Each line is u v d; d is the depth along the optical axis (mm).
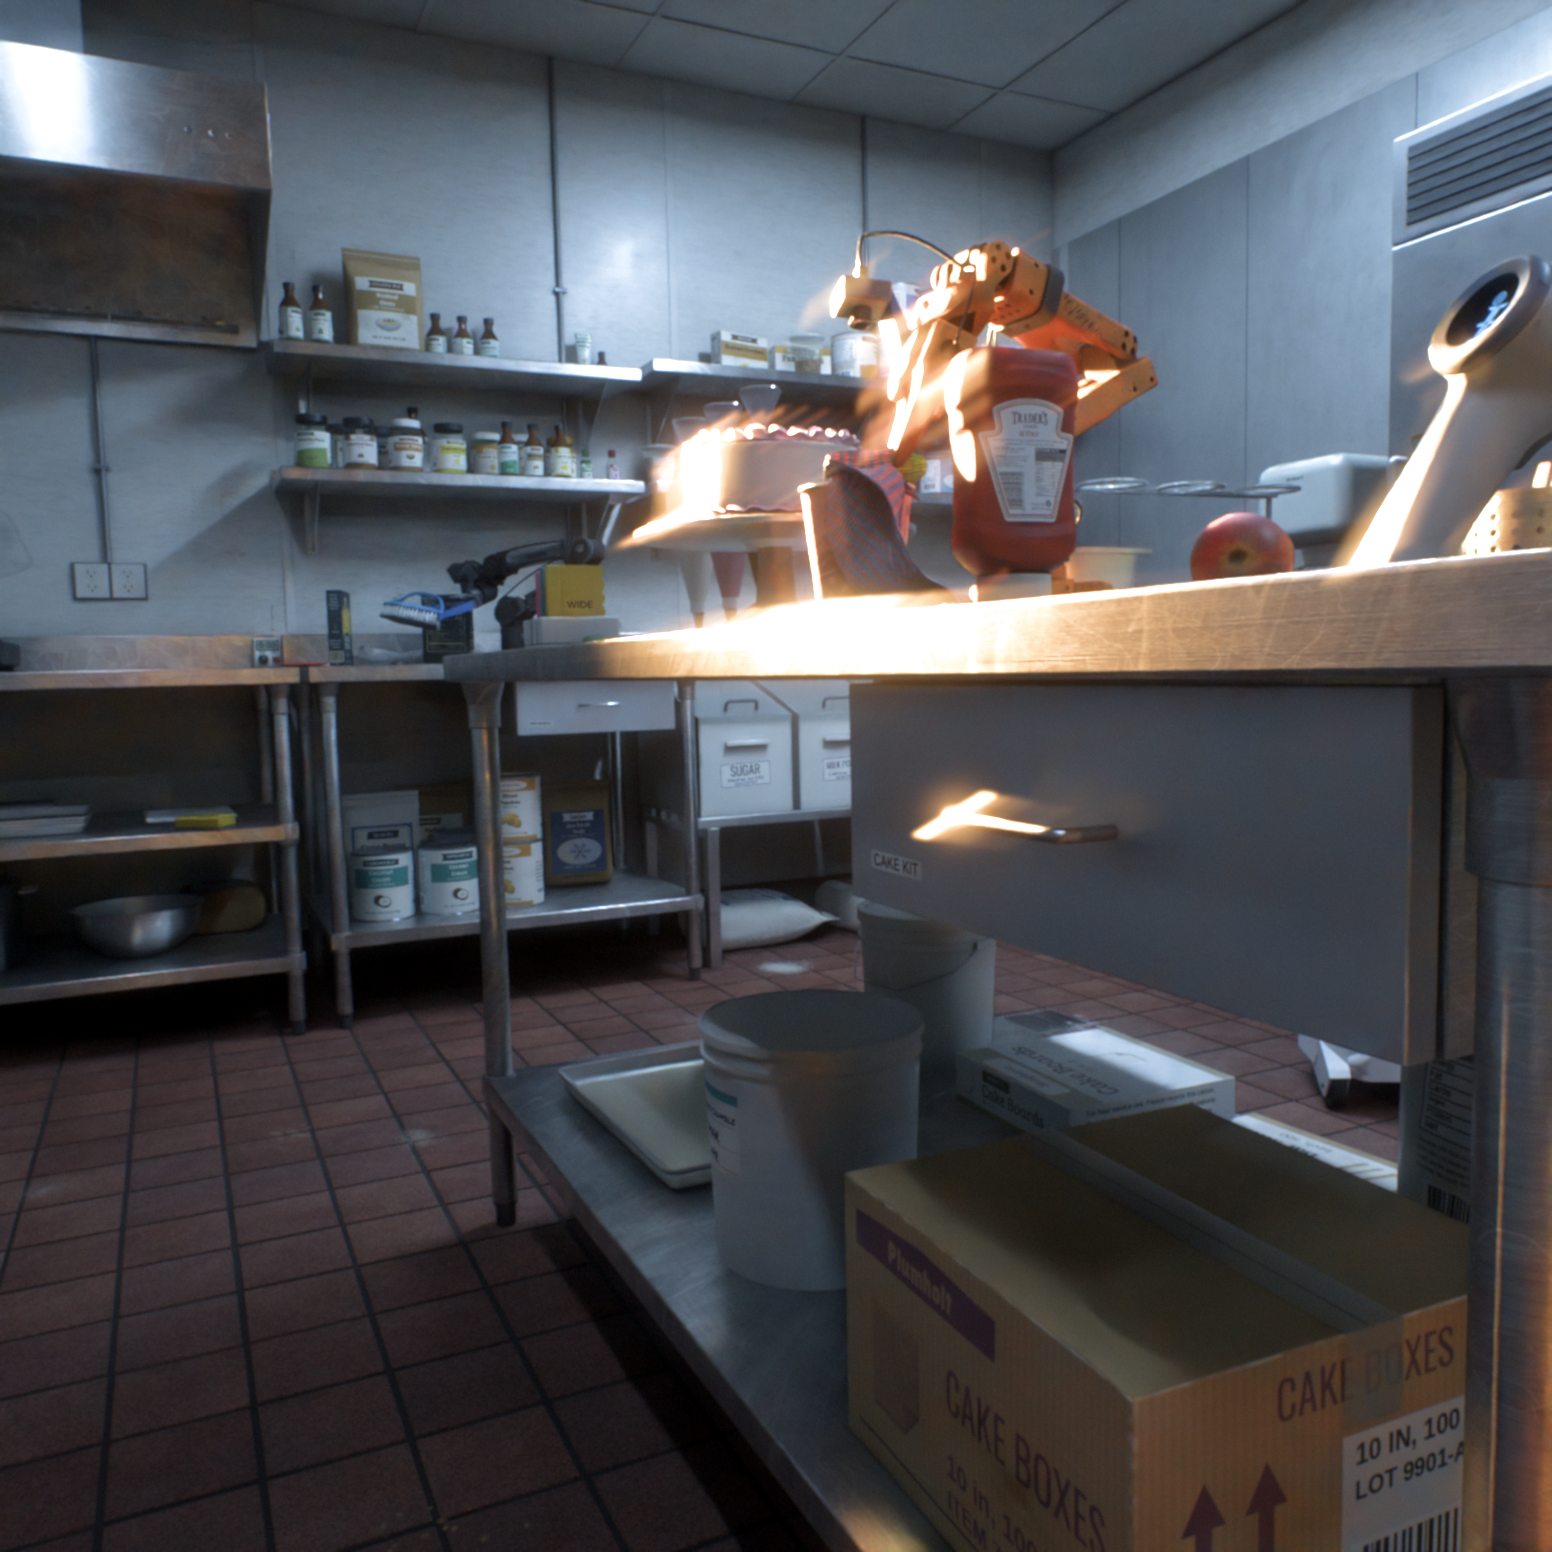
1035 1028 3009
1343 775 502
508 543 3924
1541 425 544
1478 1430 461
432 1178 2196
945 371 856
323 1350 1640
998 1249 883
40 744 3416
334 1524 1302
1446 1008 490
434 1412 1496
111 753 3491
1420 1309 790
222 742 3611
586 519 4016
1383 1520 786
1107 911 635
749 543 1332
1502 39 3125
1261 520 838
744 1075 1269
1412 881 479
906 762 801
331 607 3151
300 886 3729
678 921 4113
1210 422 4060
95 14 3354
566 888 3704
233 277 3502
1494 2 3142
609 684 3371
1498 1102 445
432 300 3775
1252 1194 963
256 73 3526
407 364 3511
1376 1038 496
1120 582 1109
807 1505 982
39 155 2695
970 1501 870
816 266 4311
